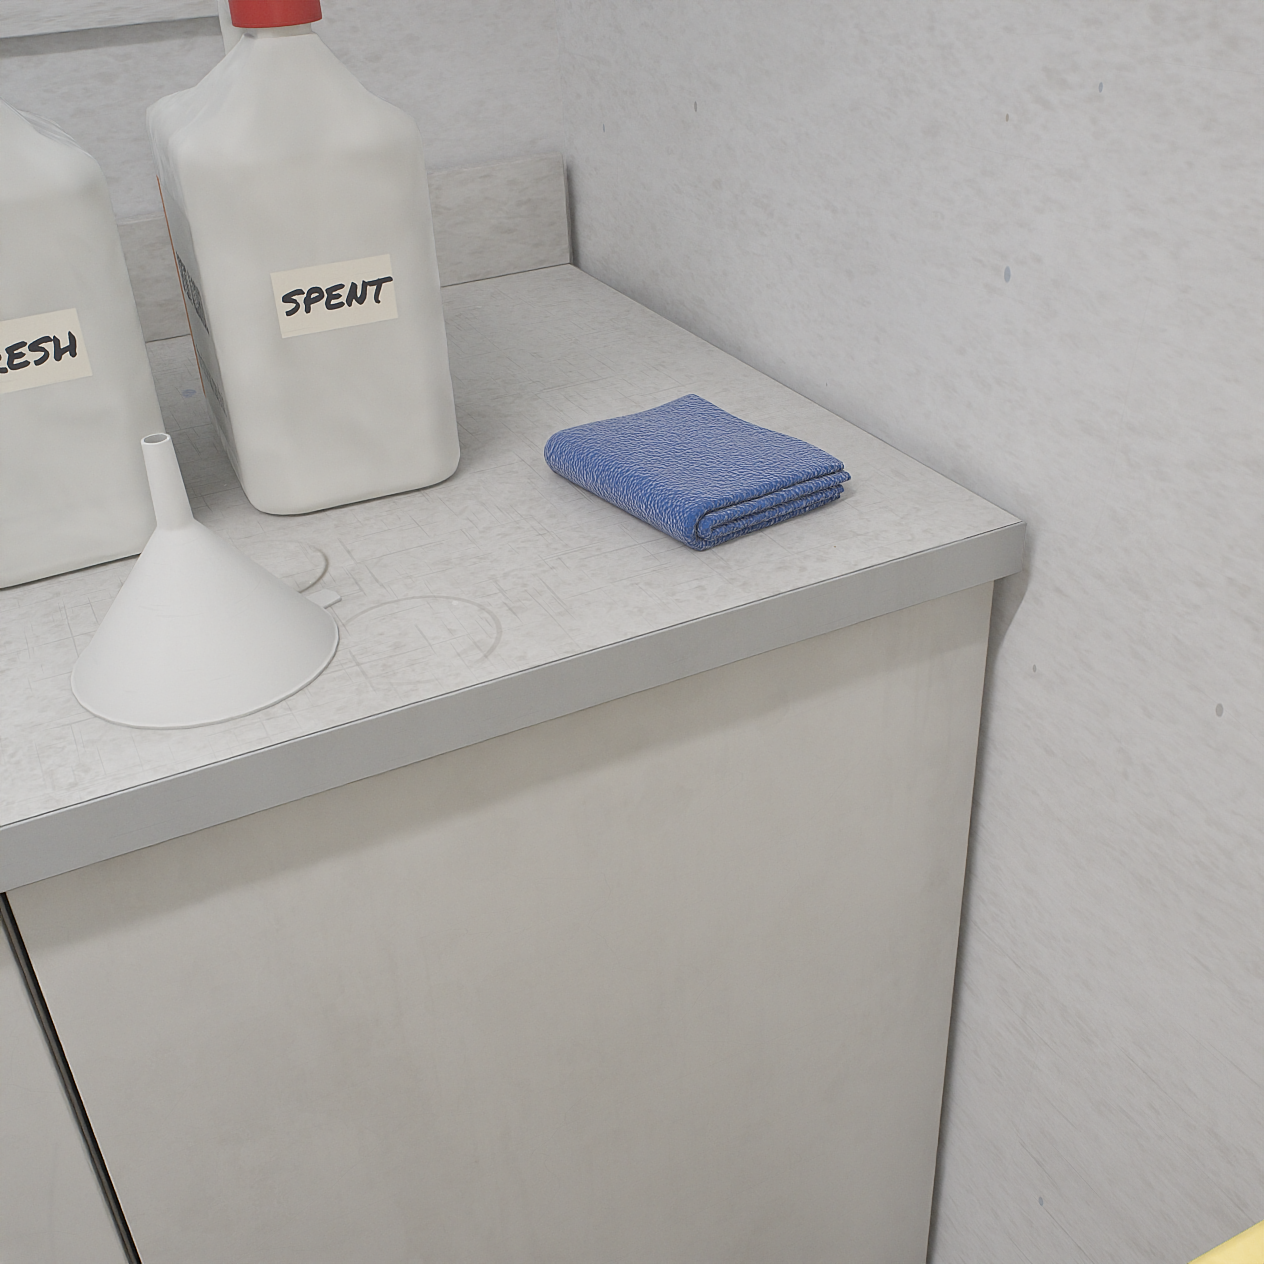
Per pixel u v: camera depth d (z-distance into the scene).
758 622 0.671
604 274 1.147
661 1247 0.905
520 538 0.736
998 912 0.871
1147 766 0.709
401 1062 0.725
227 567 0.616
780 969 0.831
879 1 0.737
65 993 0.614
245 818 0.615
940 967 0.904
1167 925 0.728
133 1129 0.665
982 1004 0.918
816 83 0.808
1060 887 0.804
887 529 0.724
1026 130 0.665
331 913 0.660
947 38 0.698
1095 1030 0.811
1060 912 0.811
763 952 0.817
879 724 0.773
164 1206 0.696
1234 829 0.665
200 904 0.625
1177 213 0.597
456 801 0.664
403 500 0.784
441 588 0.693
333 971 0.677
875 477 0.779
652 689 0.687
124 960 0.620
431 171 1.093
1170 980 0.738
